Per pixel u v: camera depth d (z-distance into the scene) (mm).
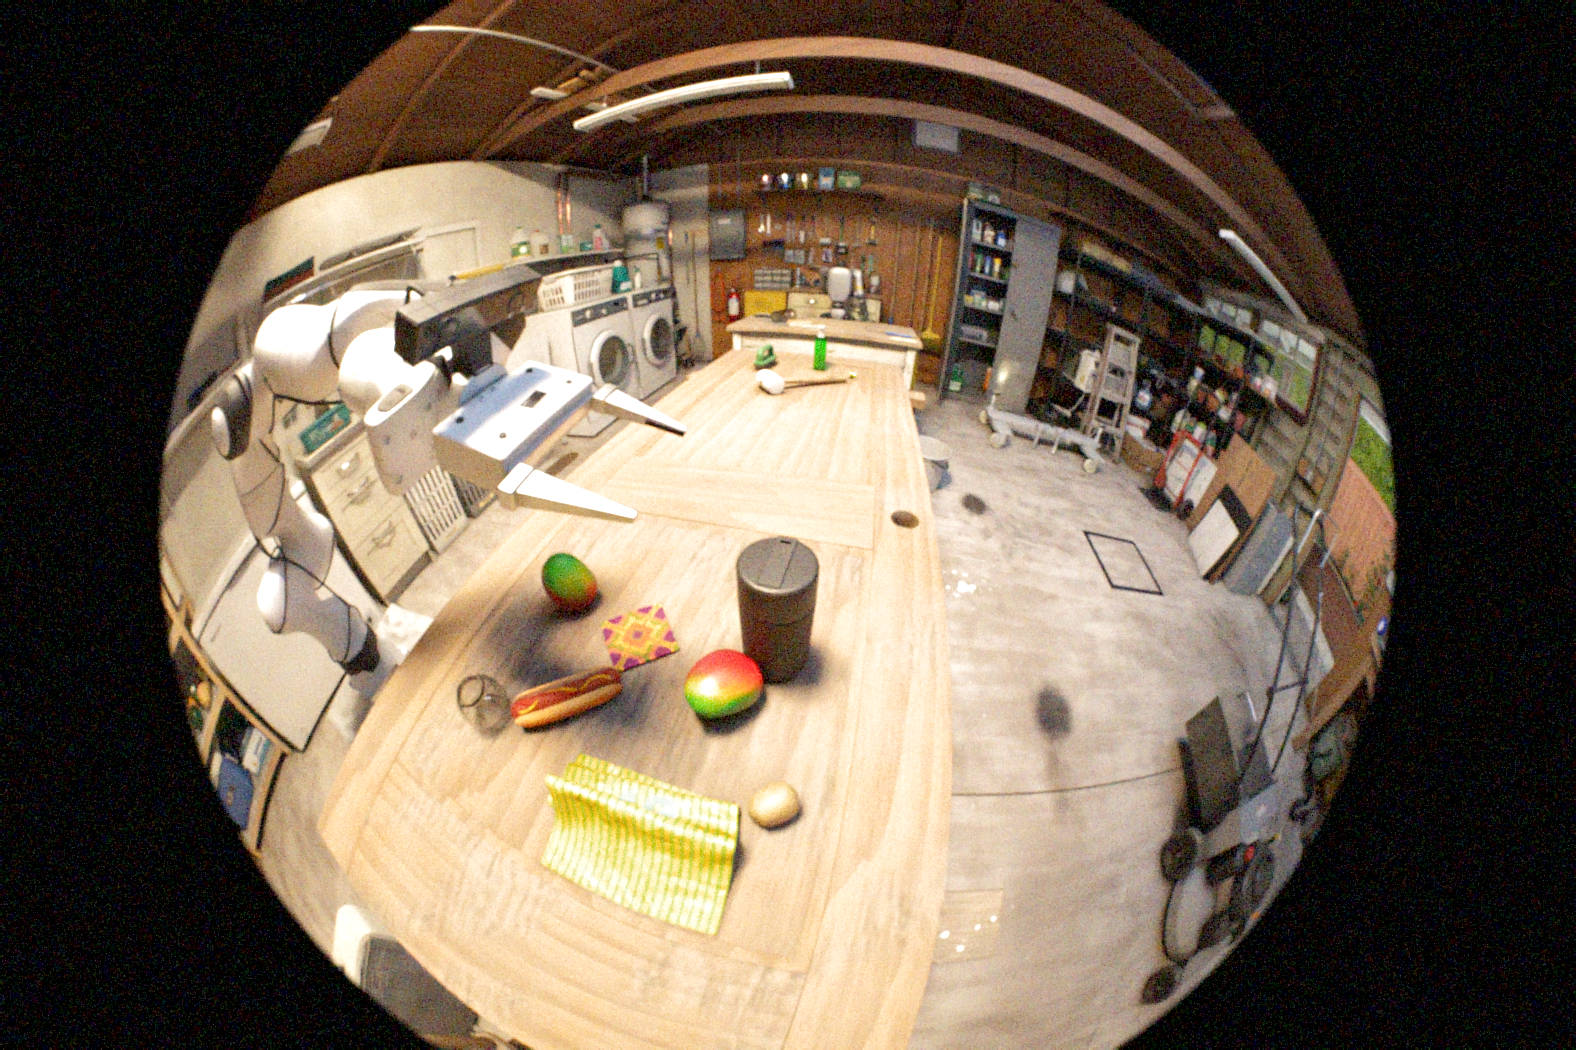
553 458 2352
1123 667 1109
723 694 353
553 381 242
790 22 815
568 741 348
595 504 198
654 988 144
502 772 301
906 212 2694
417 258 1165
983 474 2263
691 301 3744
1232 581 1306
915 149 2268
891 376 1356
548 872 225
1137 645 1179
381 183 579
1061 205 2089
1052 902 511
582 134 1605
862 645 461
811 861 269
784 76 860
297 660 592
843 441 912
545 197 1929
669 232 3154
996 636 1304
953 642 1295
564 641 455
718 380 1256
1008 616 1376
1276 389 892
